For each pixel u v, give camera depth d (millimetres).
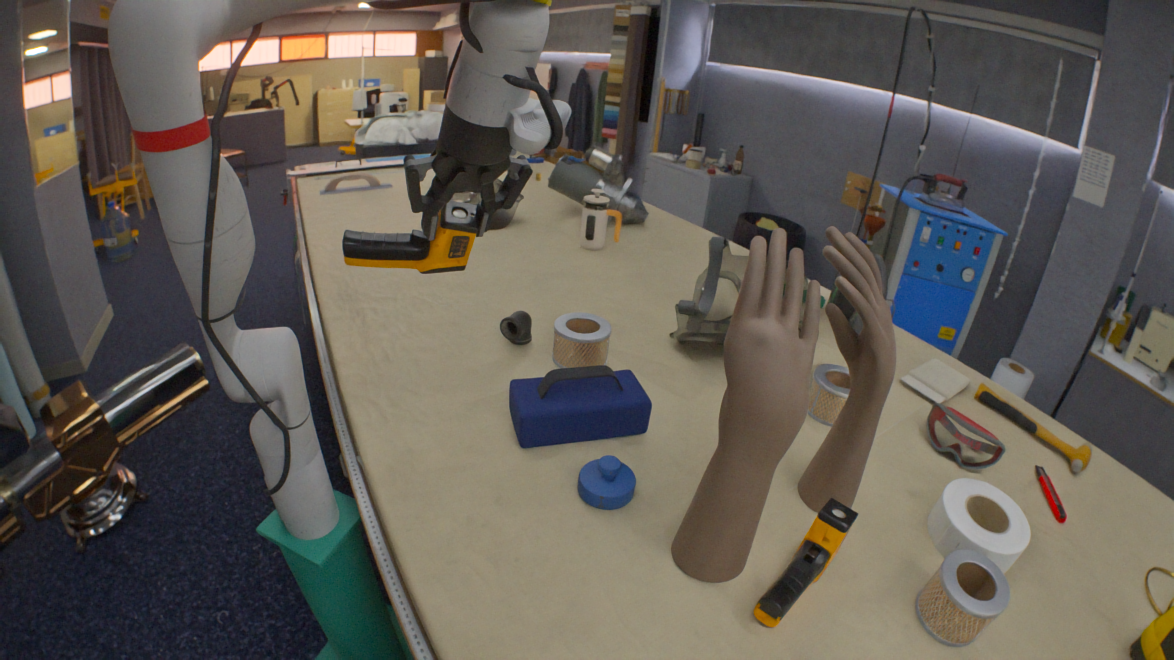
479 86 404
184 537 1272
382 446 690
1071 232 1514
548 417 708
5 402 1260
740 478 496
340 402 846
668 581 550
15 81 1111
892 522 643
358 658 818
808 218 3119
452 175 492
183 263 395
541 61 5488
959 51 1980
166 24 248
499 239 1495
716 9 3231
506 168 518
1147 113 1112
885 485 712
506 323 962
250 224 442
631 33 3432
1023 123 1815
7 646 667
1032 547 586
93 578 1012
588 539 595
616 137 3898
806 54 2760
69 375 1789
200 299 429
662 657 462
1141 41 1033
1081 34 1392
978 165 2117
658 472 712
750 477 494
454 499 625
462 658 437
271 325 2497
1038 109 1733
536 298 1165
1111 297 1651
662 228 1759
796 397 464
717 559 534
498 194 563
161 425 1682
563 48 4955
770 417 466
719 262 1092
